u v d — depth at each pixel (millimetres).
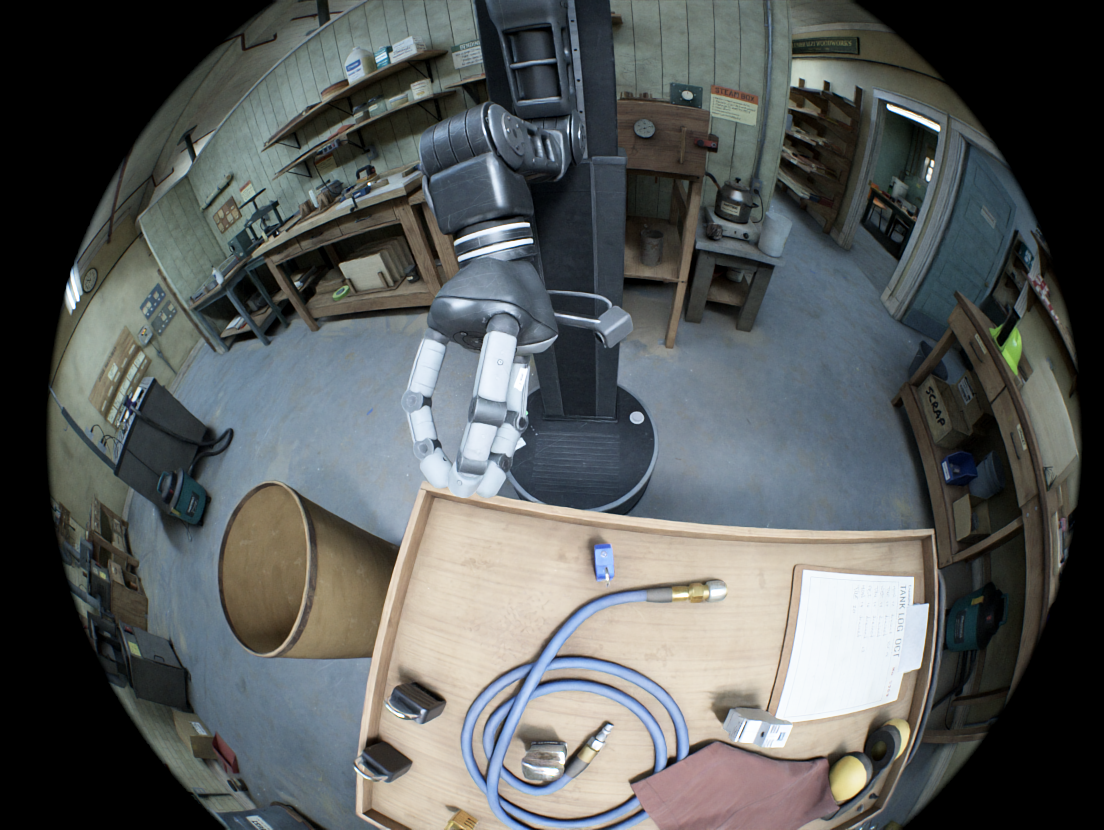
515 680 299
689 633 320
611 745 255
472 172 162
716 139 652
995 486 510
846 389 1376
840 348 1538
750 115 918
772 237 1089
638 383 1483
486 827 182
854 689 217
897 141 1979
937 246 952
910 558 294
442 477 215
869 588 291
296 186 1473
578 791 220
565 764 244
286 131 868
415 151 1398
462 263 206
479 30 199
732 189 1102
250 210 1543
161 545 1104
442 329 214
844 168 1715
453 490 204
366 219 1233
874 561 313
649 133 694
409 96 1036
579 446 1053
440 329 215
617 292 665
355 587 627
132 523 1193
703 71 782
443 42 726
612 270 618
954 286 1048
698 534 362
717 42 586
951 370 1389
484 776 233
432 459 215
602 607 338
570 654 322
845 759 138
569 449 1052
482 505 414
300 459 1428
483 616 351
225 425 1683
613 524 376
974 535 537
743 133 1033
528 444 1074
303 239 1307
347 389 1655
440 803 201
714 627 319
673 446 1303
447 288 185
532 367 1586
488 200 173
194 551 1115
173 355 2197
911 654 197
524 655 324
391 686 298
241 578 550
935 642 179
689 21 514
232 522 558
